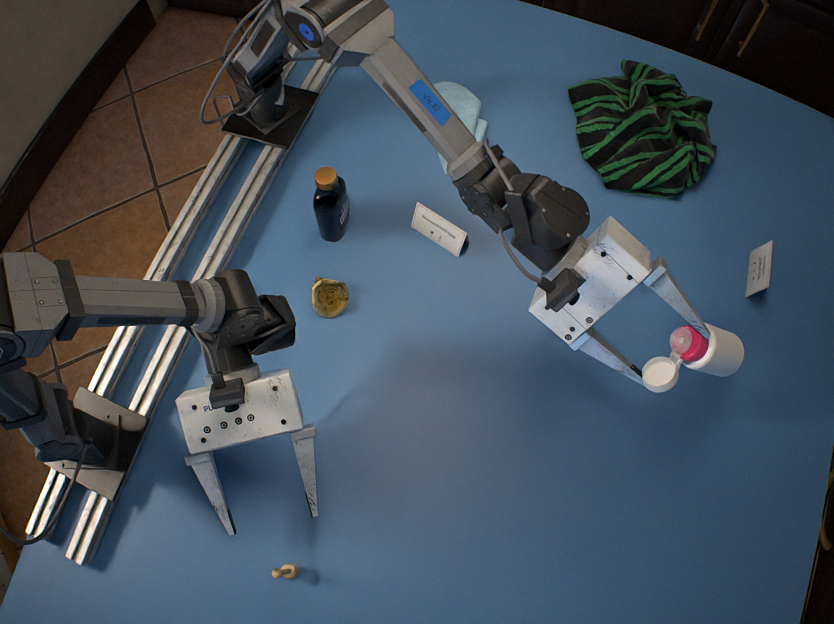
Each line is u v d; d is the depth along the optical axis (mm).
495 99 1076
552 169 1020
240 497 822
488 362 895
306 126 1053
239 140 1007
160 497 819
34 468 1522
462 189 708
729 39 1431
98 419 793
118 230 1797
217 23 2129
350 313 923
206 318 620
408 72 664
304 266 952
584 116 1049
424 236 971
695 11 1407
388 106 1069
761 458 836
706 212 993
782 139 1060
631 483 828
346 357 898
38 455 662
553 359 896
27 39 1572
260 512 814
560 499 821
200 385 881
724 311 925
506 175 697
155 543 795
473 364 894
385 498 823
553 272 704
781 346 902
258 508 816
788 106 1094
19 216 1808
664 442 849
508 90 1085
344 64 674
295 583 779
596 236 698
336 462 841
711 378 884
